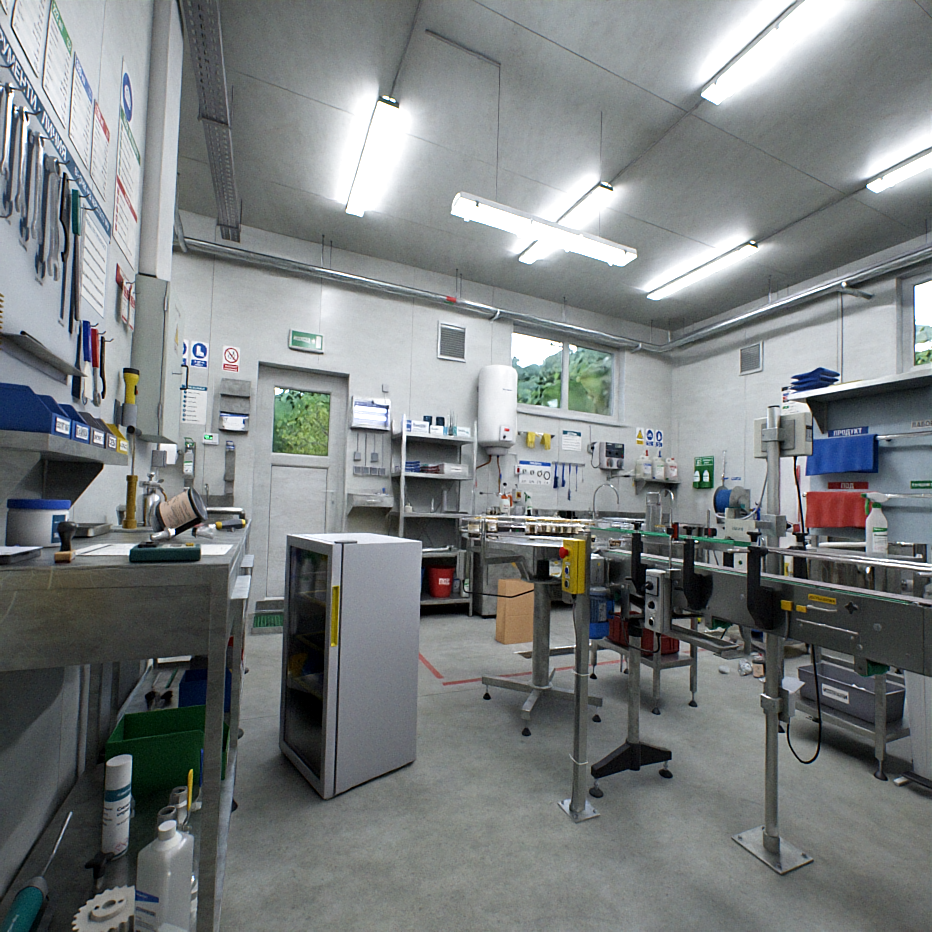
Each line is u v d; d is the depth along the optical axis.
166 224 2.180
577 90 2.872
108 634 0.841
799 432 1.651
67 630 0.818
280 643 3.710
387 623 2.008
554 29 2.507
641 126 3.124
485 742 2.323
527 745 2.310
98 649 0.835
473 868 1.518
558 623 4.726
